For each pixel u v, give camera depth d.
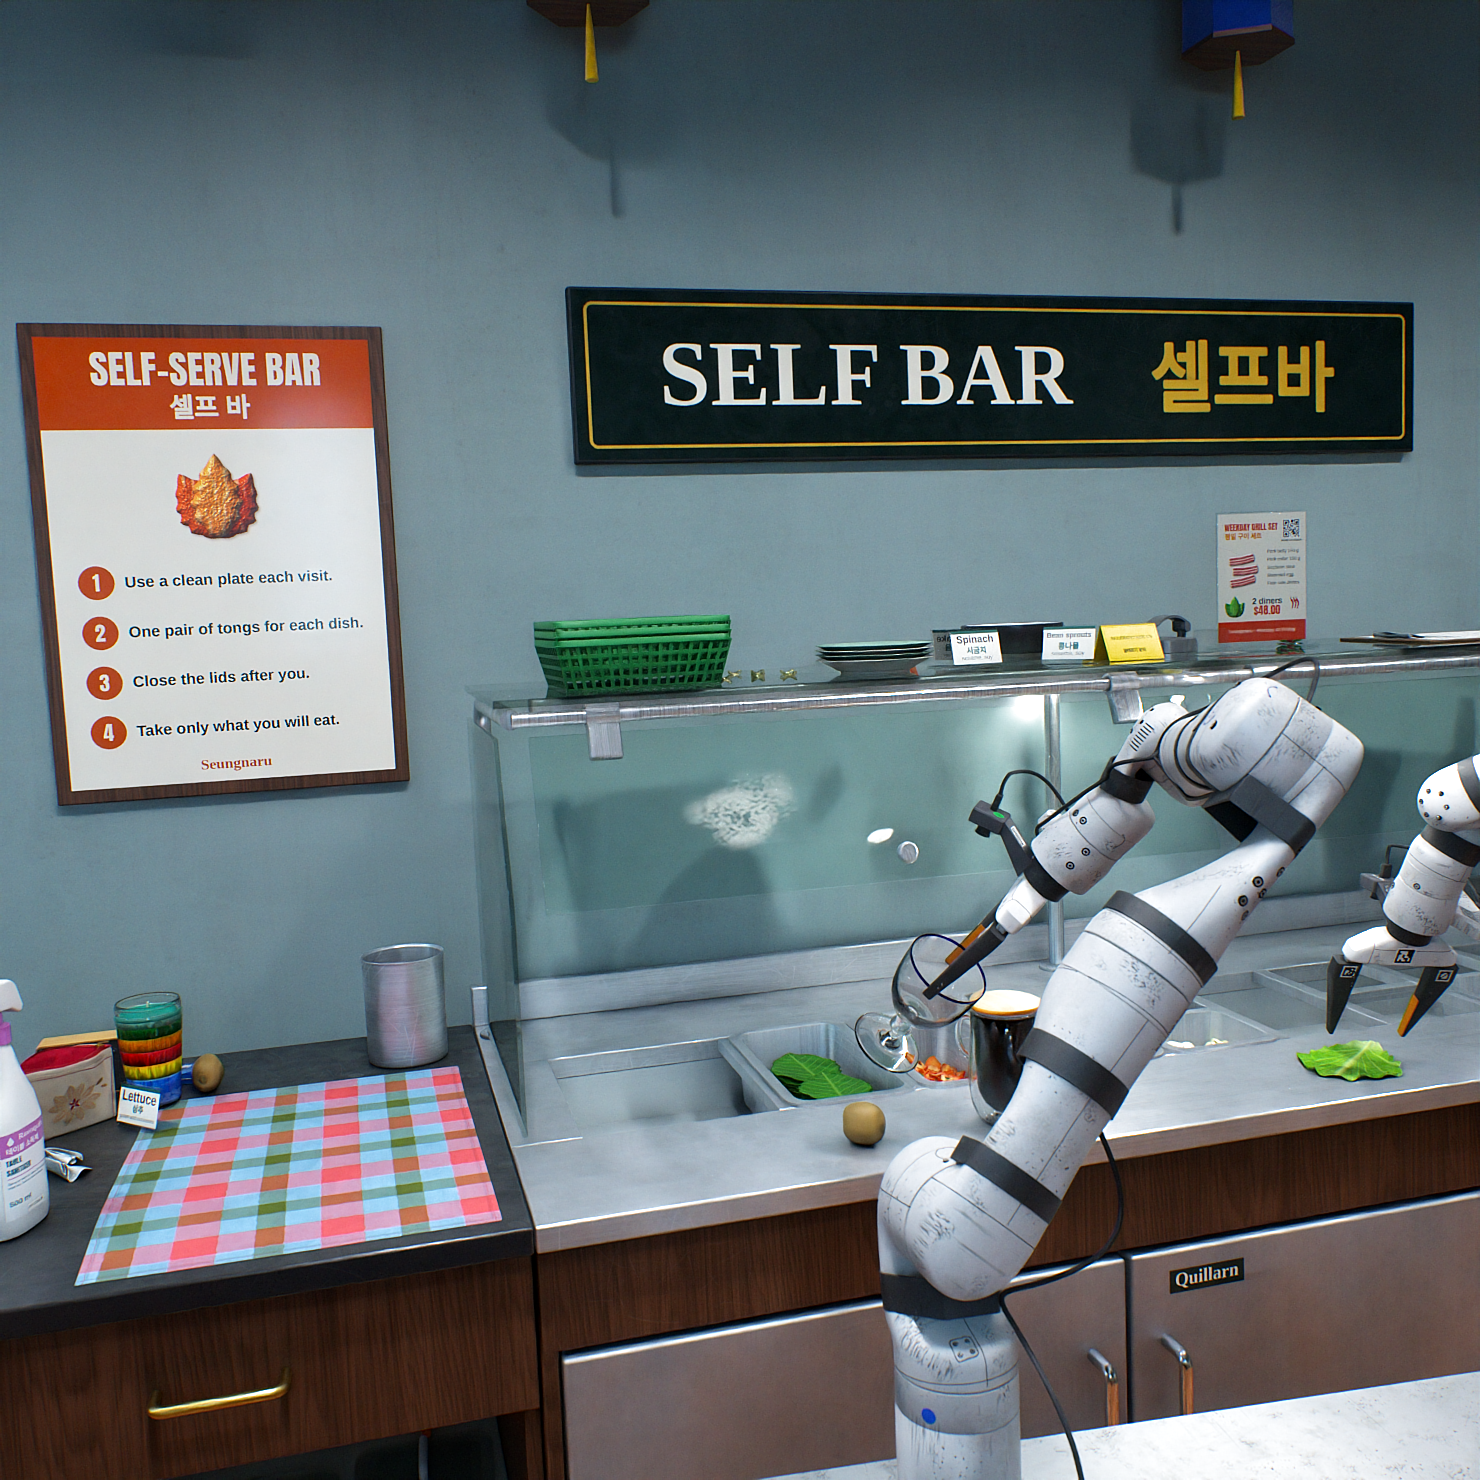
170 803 2.005
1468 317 2.524
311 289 2.001
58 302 1.916
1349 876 2.551
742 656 2.214
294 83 1.974
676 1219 1.465
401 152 2.019
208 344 1.958
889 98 2.206
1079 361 2.304
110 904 1.995
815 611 2.240
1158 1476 1.167
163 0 1.921
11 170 1.889
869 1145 1.601
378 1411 1.412
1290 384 2.412
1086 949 1.026
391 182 2.019
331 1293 1.390
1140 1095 1.723
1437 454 2.530
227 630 1.994
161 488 1.956
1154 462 2.380
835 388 2.196
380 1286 1.403
